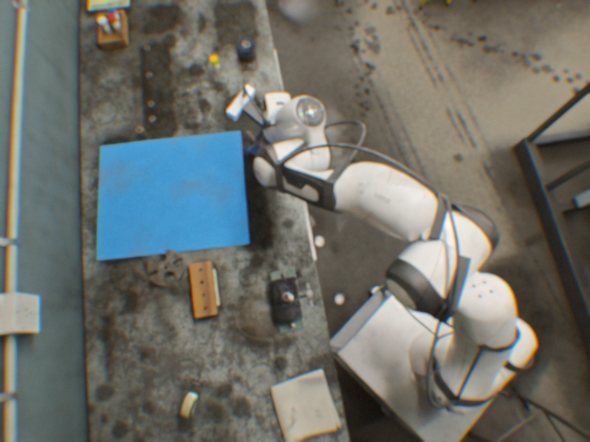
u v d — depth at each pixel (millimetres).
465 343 691
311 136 846
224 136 1238
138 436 1000
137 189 1189
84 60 1327
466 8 2503
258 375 1042
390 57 2394
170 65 1319
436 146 2223
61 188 1101
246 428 1006
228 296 1101
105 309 1092
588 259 2036
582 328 1898
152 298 1100
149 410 1018
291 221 1163
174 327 1078
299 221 1162
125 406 1021
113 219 1162
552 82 2344
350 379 1877
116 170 1207
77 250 1133
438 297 623
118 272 1121
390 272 653
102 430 1004
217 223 1157
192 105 1275
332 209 735
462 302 638
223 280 1114
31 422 813
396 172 690
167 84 1298
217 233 1149
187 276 1118
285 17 2483
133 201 1178
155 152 1223
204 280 1084
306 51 2408
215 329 1076
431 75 2357
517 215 2106
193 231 1151
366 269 2027
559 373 1878
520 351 793
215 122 1256
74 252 1114
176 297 1101
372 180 683
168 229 1153
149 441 997
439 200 647
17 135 905
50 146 1078
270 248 1140
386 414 1832
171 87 1294
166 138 1241
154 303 1096
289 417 994
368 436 1806
